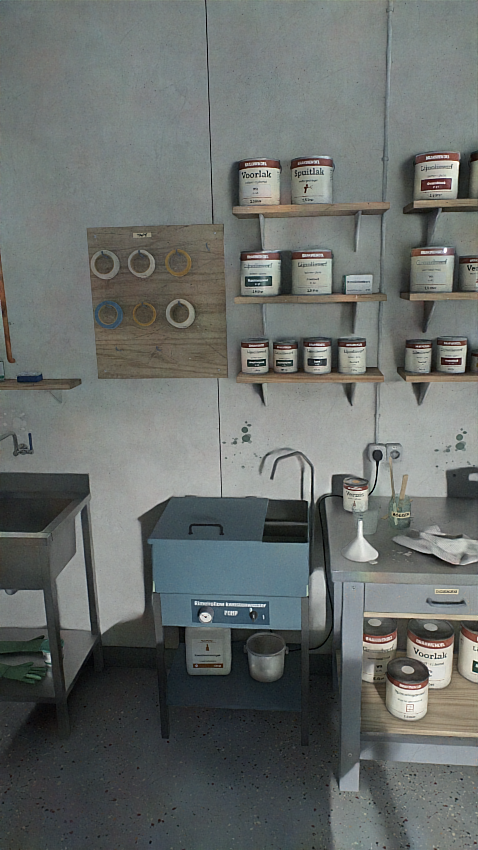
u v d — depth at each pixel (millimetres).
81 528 2839
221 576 2319
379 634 2436
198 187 2430
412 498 2616
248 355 2399
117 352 2604
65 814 2178
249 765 2375
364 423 2593
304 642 2352
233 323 2545
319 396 2584
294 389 2587
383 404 2566
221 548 2292
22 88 2405
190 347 2568
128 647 2959
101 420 2703
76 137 2429
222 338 2546
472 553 2056
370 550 2081
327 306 2492
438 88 2265
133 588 2888
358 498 2455
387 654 2465
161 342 2575
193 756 2426
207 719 2626
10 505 2744
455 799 2202
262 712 2660
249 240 2459
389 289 2453
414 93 2277
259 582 2310
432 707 2349
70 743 2508
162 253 2487
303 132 2345
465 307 2441
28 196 2502
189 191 2437
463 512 2454
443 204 2146
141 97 2371
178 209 2457
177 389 2636
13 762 2417
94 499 2798
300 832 2087
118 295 2545
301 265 2273
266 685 2565
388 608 2058
